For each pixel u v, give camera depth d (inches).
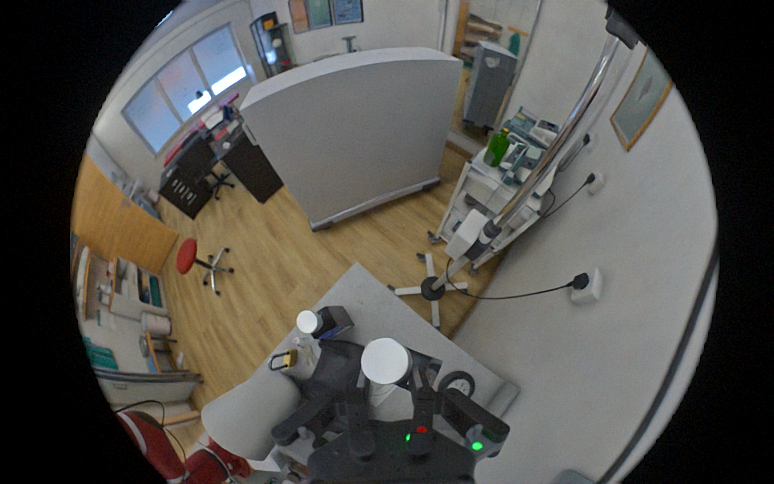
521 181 27.68
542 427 7.15
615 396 3.52
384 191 55.55
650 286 4.91
